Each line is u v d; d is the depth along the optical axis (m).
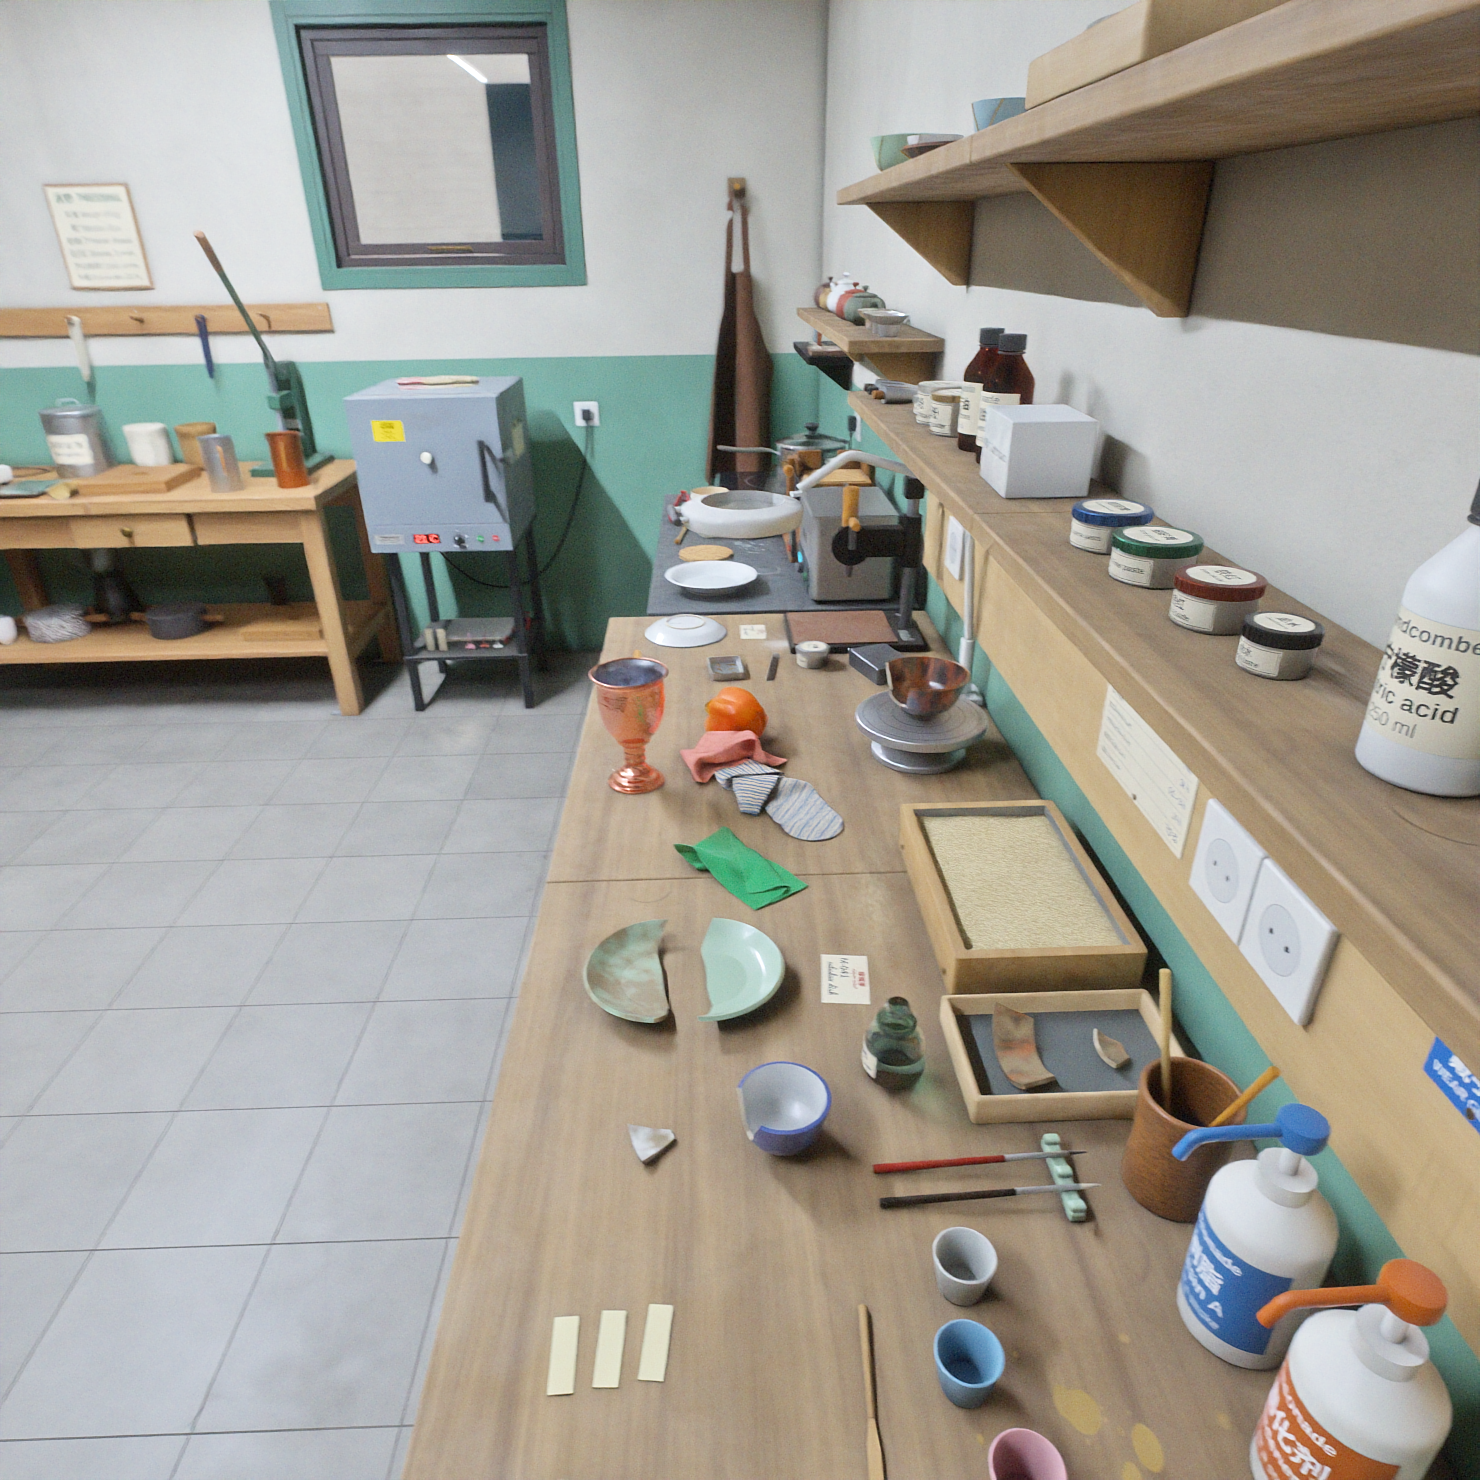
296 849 2.752
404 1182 1.763
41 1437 1.386
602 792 1.288
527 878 2.612
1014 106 0.963
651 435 3.692
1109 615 0.672
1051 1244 0.698
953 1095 0.822
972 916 0.970
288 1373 1.463
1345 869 0.398
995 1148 0.773
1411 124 0.554
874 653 1.633
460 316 3.483
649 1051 0.872
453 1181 1.764
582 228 3.369
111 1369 1.471
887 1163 0.754
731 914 1.049
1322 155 0.660
